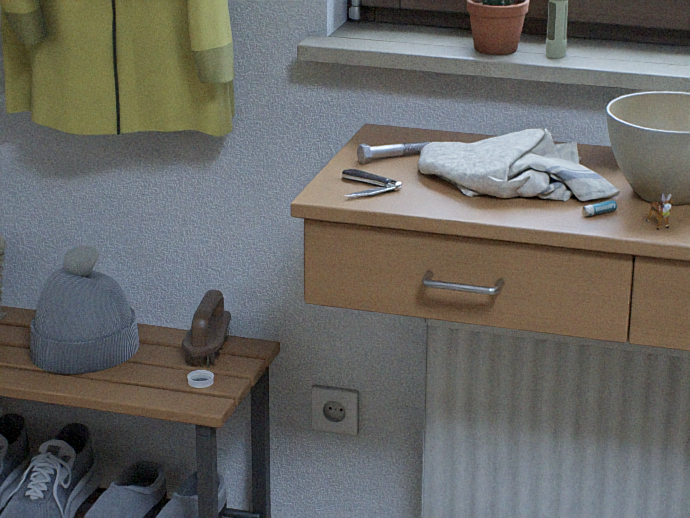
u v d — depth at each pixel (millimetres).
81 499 2917
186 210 2795
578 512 2657
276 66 2658
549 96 2552
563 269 2258
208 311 2708
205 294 2769
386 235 2312
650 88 2443
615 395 2562
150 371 2695
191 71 2597
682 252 2190
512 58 2505
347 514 2921
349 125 2660
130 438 2991
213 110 2611
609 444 2594
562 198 2327
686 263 2206
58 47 2614
